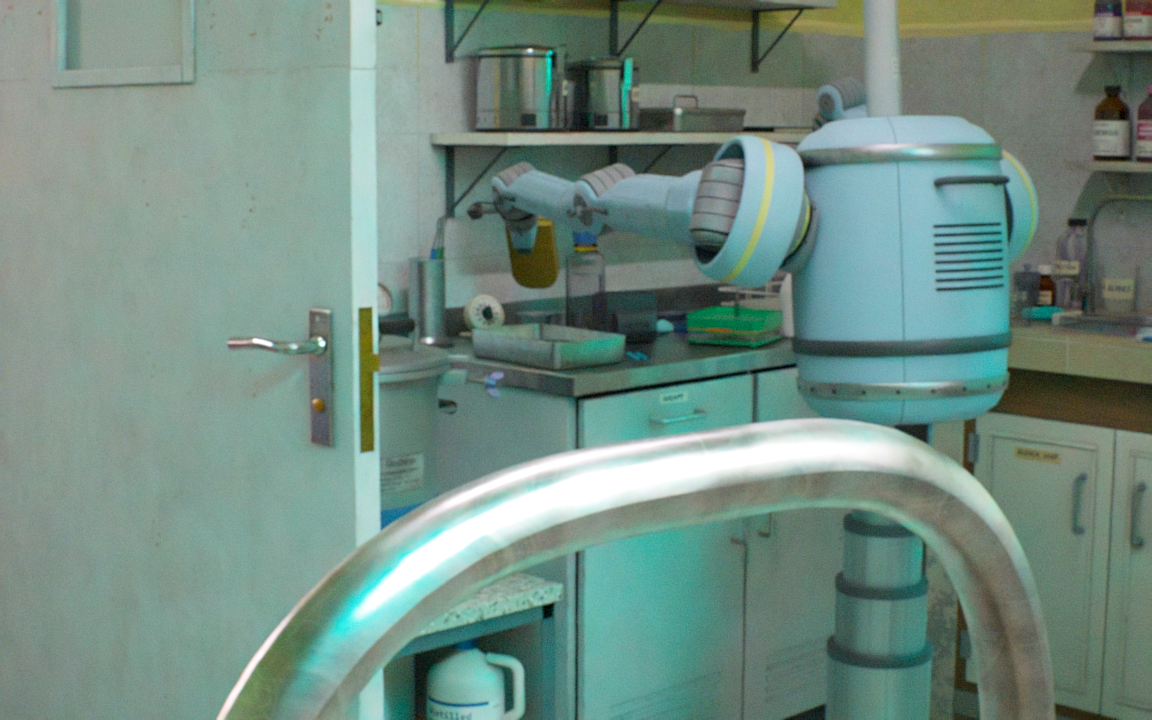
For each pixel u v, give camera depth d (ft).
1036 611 2.310
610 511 1.829
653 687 10.722
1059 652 11.794
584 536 1.821
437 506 1.746
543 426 10.244
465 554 1.722
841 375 8.216
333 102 6.997
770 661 11.509
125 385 8.215
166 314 7.928
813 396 8.382
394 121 11.332
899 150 8.016
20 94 8.654
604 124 11.856
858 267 8.101
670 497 1.878
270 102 7.274
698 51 13.292
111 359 8.279
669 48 13.067
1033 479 11.838
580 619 10.265
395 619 1.676
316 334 7.162
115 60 8.146
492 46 11.855
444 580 1.706
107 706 8.609
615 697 10.491
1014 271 13.877
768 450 1.978
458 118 11.706
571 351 10.226
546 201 9.952
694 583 10.899
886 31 8.459
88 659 8.689
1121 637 11.427
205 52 7.557
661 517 1.883
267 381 7.454
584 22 12.433
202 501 7.867
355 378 7.068
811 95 14.290
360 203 7.008
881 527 8.570
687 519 1.916
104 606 8.533
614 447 1.880
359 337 7.064
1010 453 11.953
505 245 12.104
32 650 9.076
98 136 8.192
